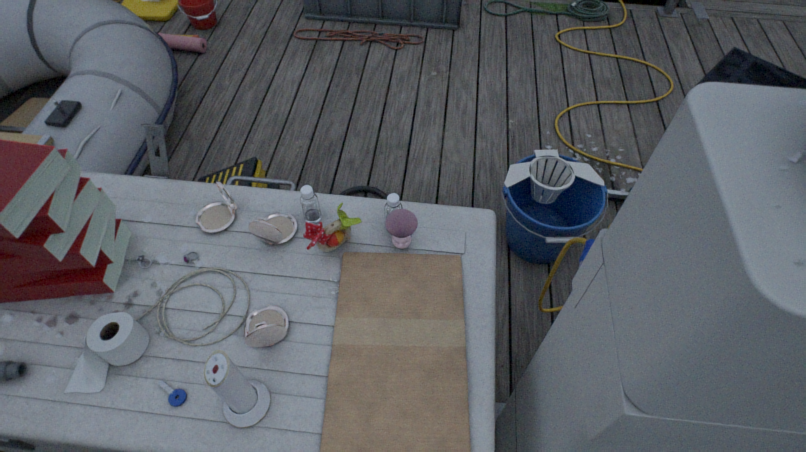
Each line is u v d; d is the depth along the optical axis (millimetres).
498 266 1556
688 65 2193
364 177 1770
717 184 350
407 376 769
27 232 706
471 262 911
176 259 902
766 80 2134
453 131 1918
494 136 1905
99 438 722
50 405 747
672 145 424
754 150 368
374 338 810
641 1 3352
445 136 1901
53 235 725
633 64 2193
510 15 2412
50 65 1859
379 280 875
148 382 768
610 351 521
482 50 2237
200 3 2321
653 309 431
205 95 2044
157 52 1765
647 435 518
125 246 911
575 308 661
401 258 906
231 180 1056
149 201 982
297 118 1951
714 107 397
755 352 333
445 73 2133
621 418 481
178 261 900
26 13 1757
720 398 409
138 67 1653
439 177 1854
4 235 660
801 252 314
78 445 730
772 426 452
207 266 894
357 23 2353
